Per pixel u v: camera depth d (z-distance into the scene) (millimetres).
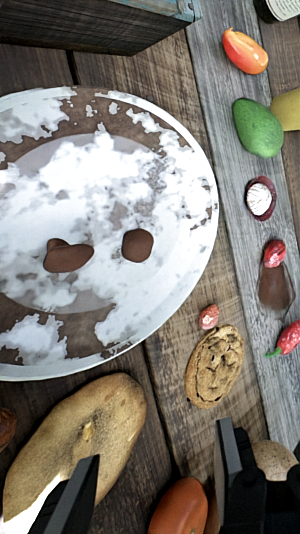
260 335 382
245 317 364
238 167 372
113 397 216
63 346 195
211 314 298
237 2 396
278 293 422
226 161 354
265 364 386
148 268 255
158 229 266
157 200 268
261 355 381
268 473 282
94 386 209
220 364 302
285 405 417
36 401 189
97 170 227
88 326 211
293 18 531
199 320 296
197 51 328
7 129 180
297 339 406
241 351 332
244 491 95
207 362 289
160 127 268
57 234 202
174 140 280
